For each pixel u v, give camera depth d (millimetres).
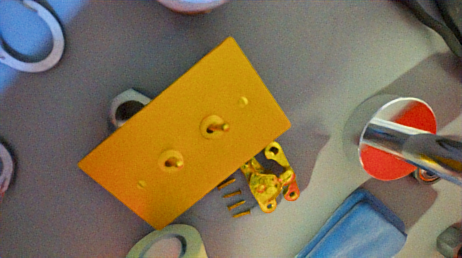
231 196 194
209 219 196
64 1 139
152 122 144
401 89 191
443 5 172
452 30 180
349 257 205
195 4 85
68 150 163
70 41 145
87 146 164
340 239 197
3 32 139
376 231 201
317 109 184
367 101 186
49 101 153
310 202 208
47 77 149
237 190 193
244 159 164
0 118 151
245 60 143
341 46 173
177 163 137
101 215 180
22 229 173
